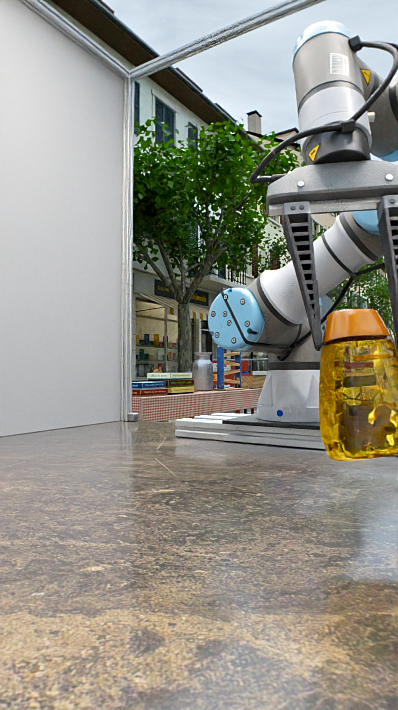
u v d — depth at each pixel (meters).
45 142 0.875
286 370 0.714
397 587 0.231
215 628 0.196
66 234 0.919
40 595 0.224
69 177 0.928
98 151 1.001
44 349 0.867
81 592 0.228
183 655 0.176
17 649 0.178
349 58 0.405
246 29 0.911
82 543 0.296
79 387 0.941
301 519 0.343
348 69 0.398
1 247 0.790
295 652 0.177
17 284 0.818
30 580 0.241
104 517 0.350
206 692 0.155
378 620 0.200
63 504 0.384
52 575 0.247
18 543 0.294
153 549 0.286
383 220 0.366
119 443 0.714
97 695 0.153
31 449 0.656
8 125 0.803
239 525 0.331
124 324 1.053
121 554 0.278
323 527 0.325
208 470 0.518
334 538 0.303
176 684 0.159
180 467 0.535
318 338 0.341
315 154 0.383
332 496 0.406
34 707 0.146
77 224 0.945
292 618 0.203
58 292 0.899
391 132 0.454
